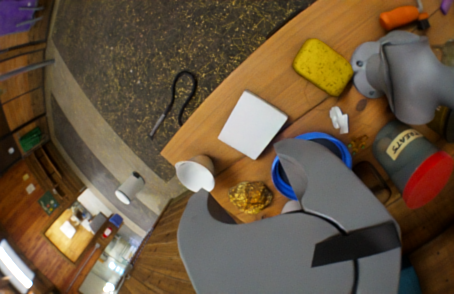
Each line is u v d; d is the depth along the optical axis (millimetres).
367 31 166
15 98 1034
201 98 1254
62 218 4277
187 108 1328
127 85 1331
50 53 1289
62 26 1014
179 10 902
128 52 1145
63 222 4219
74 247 4006
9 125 1069
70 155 2734
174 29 990
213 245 53
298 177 88
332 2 160
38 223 1605
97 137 1910
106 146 1946
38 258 1099
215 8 867
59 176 2741
